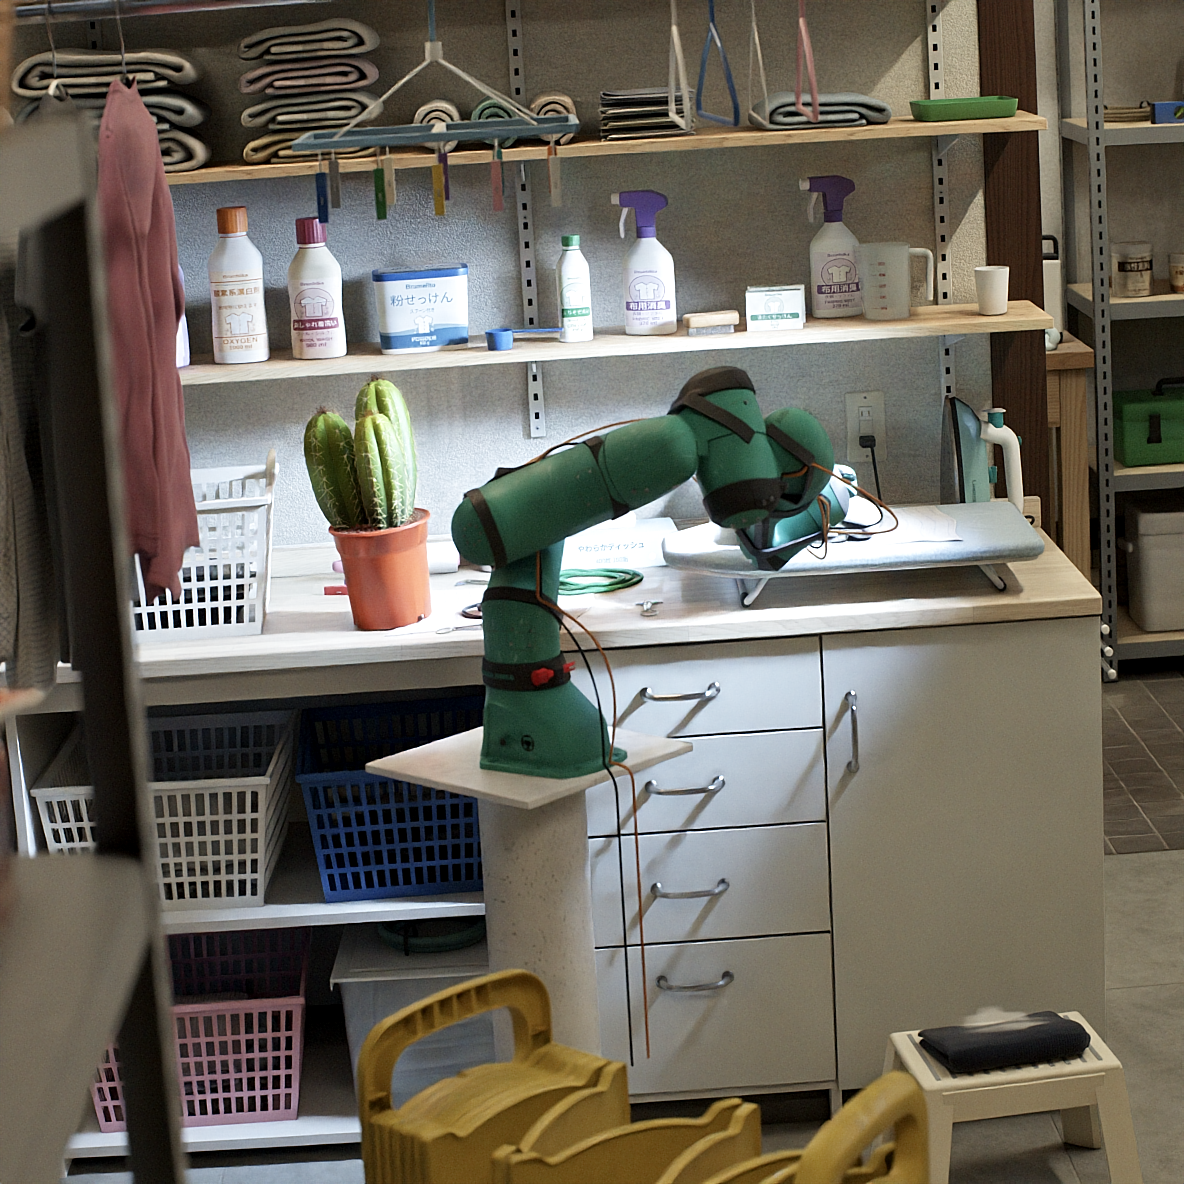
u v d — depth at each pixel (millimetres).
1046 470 5179
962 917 4752
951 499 5066
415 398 5125
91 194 1666
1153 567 7572
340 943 4986
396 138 3670
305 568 5164
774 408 5147
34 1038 1458
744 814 4706
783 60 5024
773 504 4021
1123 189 7714
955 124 4797
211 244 5059
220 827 4750
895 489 5183
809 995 4772
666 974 4757
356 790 5253
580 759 4096
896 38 5022
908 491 5185
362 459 4672
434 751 4249
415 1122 3109
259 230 5056
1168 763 6791
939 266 5093
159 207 3961
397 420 4745
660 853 4715
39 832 4804
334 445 4686
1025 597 4660
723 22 5007
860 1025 4784
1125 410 7493
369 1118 3132
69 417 1720
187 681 4652
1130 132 7247
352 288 5082
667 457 3964
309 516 5161
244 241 4893
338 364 4847
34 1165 1324
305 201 5049
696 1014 4772
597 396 5134
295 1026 4831
